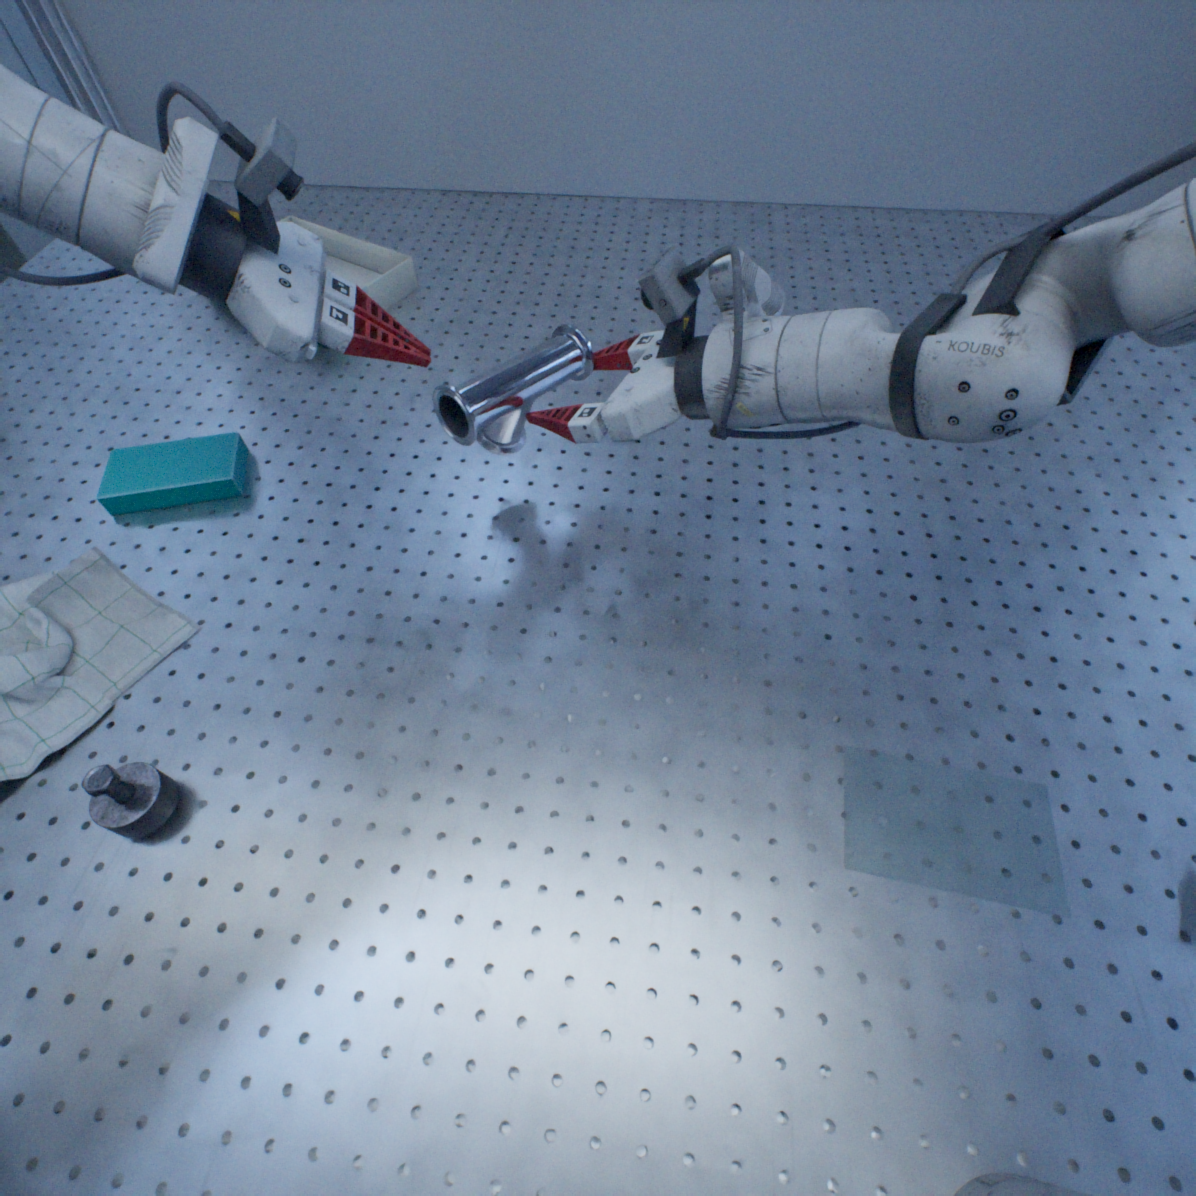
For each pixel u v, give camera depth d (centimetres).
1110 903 41.7
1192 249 27.7
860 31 81.3
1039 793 45.9
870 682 51.2
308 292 44.0
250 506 63.7
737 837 45.1
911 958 40.1
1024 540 59.3
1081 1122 35.5
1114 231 31.0
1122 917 41.2
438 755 48.4
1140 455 65.4
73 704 51.0
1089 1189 33.9
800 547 59.3
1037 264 35.1
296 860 44.2
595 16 83.5
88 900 43.0
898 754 47.8
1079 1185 34.0
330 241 89.4
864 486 63.7
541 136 95.3
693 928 41.3
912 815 45.2
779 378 41.8
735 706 50.7
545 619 55.3
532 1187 34.3
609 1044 37.9
